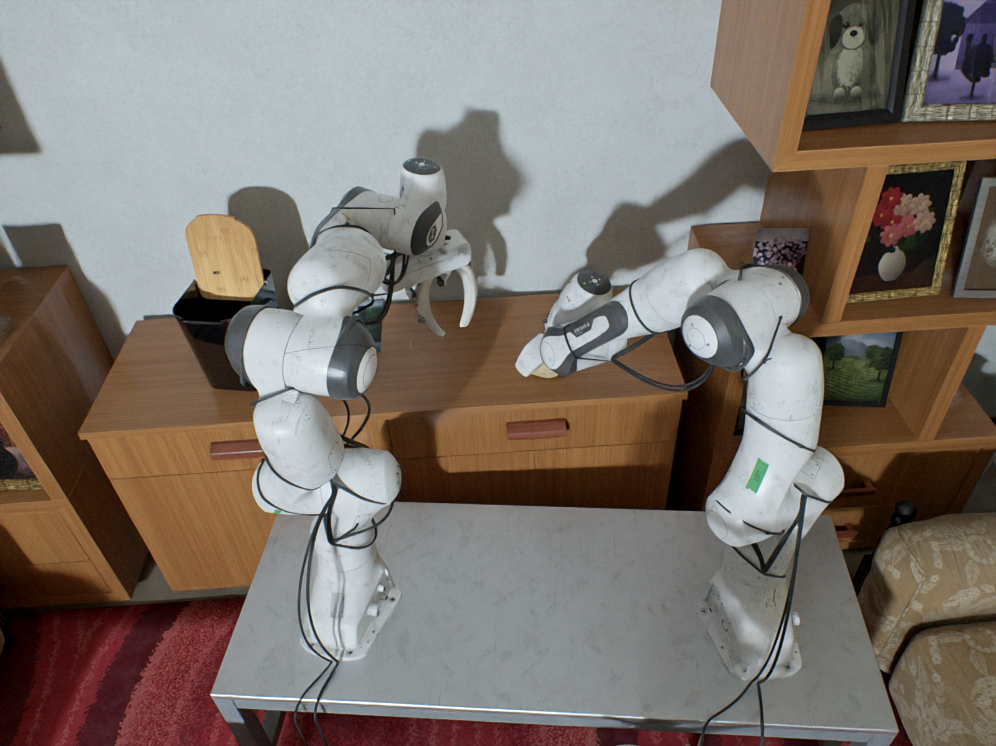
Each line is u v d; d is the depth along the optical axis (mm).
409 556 1616
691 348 1147
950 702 1488
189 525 1915
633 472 1881
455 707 1366
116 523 2056
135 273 1940
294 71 1638
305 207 1848
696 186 1871
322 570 1448
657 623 1476
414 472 1835
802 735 1343
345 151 1762
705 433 1916
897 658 1733
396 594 1535
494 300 2004
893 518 1719
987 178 1545
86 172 1759
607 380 1748
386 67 1644
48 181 1768
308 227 1883
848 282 1546
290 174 1791
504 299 2006
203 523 1913
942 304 1642
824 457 1273
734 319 1094
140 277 1949
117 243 1882
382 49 1619
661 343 1842
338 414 1695
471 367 1801
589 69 1672
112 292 1973
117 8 1538
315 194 1827
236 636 1488
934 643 1564
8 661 2009
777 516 1210
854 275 1536
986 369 2331
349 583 1438
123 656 2008
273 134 1726
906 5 1334
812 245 1630
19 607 2103
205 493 1841
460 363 1813
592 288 1471
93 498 1947
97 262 1913
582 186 1854
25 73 1610
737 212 1925
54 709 1905
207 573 2048
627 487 1917
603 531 1646
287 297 2014
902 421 1925
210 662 1986
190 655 2003
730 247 1847
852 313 1630
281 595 1555
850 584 1525
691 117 1756
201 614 2095
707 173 1850
